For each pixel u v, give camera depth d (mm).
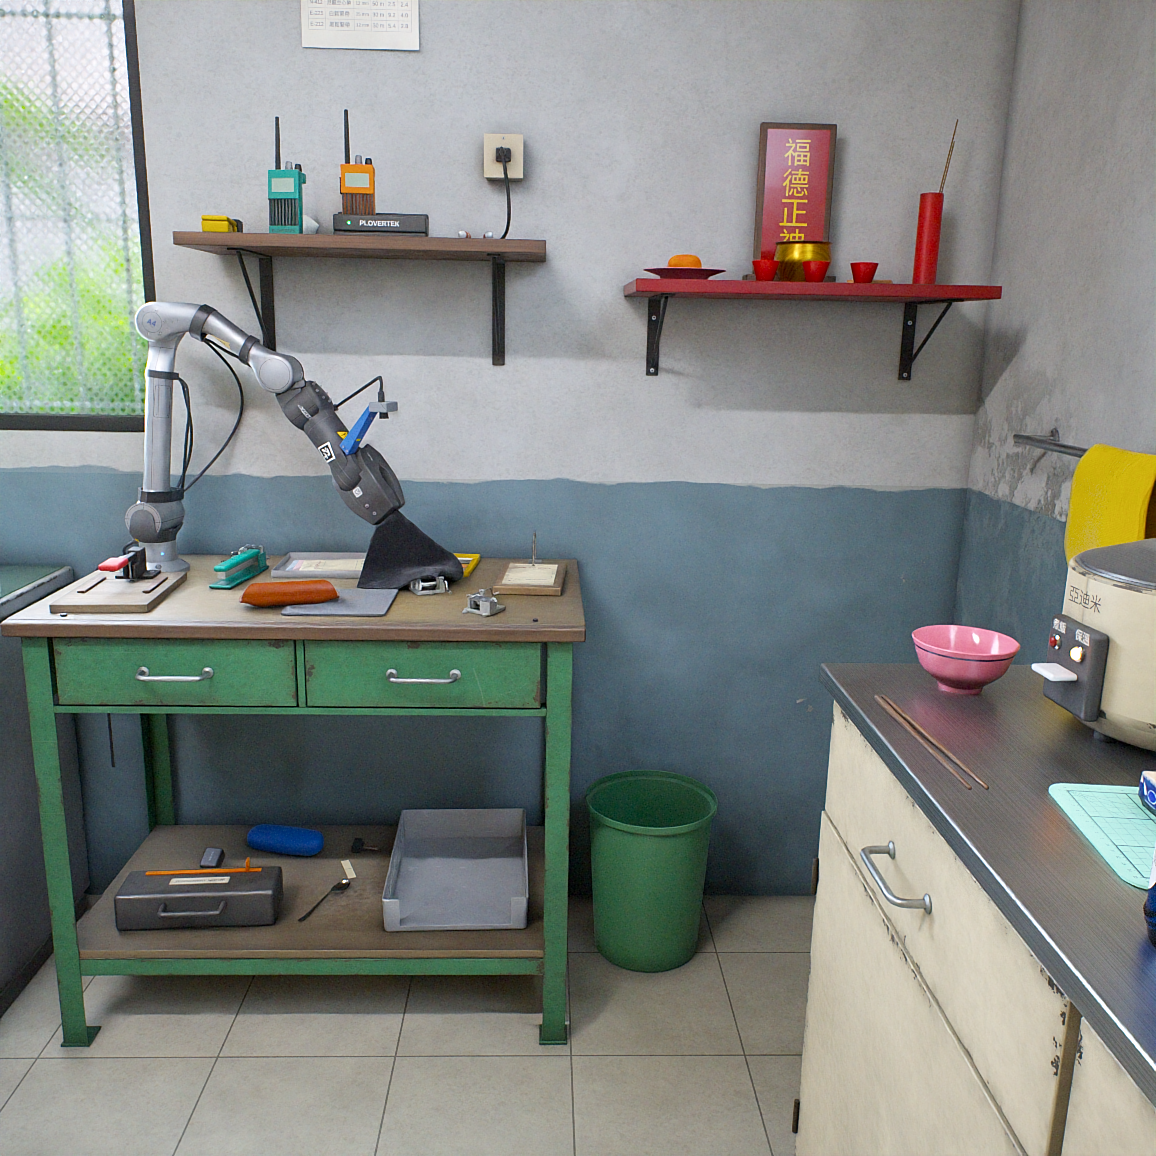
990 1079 810
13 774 1866
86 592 1701
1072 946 683
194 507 2045
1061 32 1726
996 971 802
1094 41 1622
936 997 921
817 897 1316
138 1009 1860
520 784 2201
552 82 1886
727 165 1928
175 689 1621
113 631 1580
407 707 1647
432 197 1925
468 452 2036
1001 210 1943
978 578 2024
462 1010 1874
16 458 2013
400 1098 1658
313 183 1913
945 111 1917
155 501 1852
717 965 2022
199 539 2060
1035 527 1793
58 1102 1636
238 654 1611
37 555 2057
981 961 829
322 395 1821
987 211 1961
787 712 2182
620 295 1976
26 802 1914
